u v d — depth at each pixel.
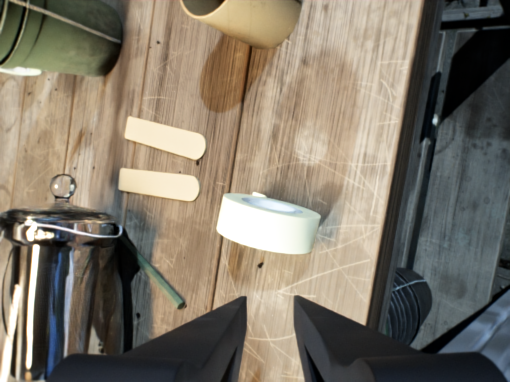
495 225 0.638
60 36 0.338
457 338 0.367
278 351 0.266
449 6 0.979
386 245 0.236
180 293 0.323
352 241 0.238
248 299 0.282
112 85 0.389
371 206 0.232
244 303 0.129
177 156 0.332
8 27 0.307
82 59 0.365
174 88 0.337
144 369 0.065
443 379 0.062
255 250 0.280
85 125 0.418
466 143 0.667
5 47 0.317
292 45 0.269
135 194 0.363
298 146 0.263
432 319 0.688
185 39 0.331
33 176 0.482
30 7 0.307
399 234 0.307
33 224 0.291
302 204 0.259
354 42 0.243
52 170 0.455
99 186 0.398
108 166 0.390
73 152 0.430
